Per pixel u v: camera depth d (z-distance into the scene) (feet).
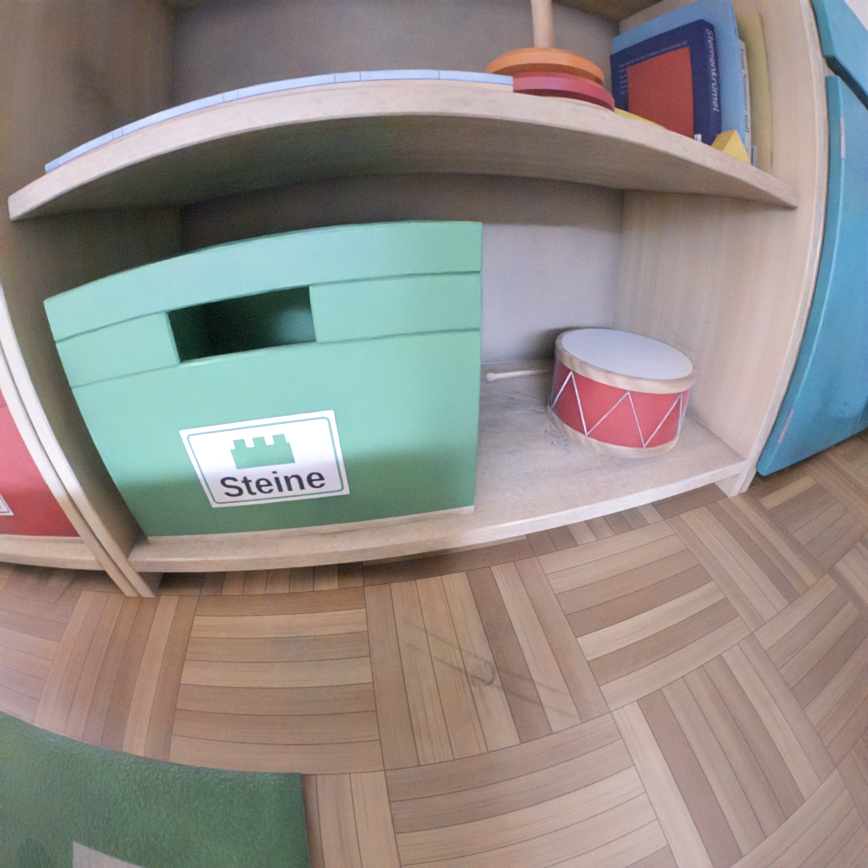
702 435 1.264
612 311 1.873
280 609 0.931
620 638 0.805
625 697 0.660
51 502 0.738
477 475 1.143
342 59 1.069
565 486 1.076
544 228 1.596
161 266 0.555
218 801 0.428
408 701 0.715
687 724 0.555
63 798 0.275
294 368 0.712
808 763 0.321
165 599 0.910
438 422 0.833
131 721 0.554
